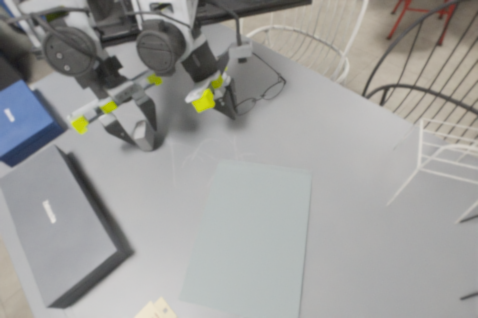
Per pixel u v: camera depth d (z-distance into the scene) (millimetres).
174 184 457
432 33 1673
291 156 458
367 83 802
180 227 415
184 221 420
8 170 520
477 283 329
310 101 517
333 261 363
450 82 1448
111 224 432
